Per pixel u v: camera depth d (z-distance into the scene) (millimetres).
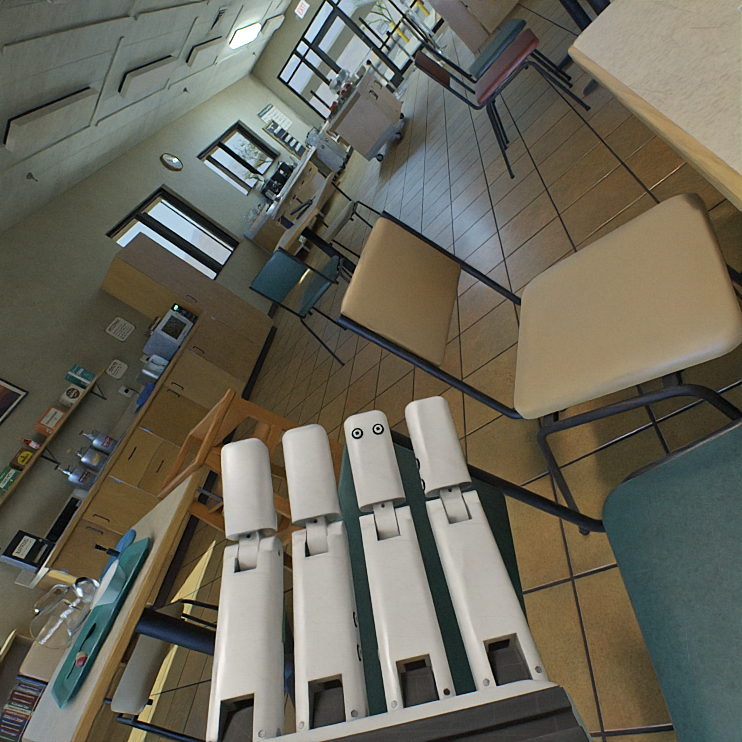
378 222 990
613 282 862
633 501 604
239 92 10088
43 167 4629
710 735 415
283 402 3902
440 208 3387
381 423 141
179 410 4360
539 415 864
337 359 3193
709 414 1030
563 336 893
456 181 3435
